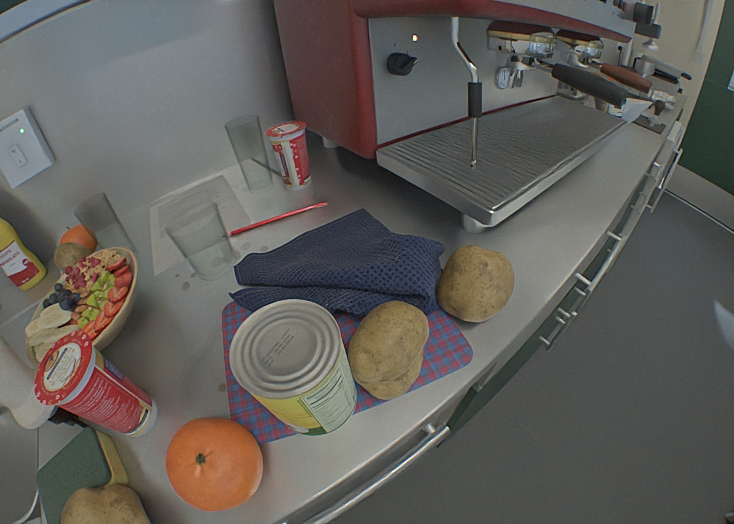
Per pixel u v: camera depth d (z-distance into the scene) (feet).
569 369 3.481
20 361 0.548
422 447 1.239
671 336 3.444
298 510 0.615
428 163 1.307
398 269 0.930
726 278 3.966
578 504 2.230
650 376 3.097
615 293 4.265
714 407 2.423
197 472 0.497
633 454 2.437
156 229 1.573
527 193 1.112
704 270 4.245
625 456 2.455
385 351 0.686
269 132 1.497
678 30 4.083
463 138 1.501
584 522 2.062
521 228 1.307
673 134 2.814
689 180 5.692
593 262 2.245
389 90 1.310
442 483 2.727
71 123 1.231
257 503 0.605
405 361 0.703
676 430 2.439
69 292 0.964
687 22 3.770
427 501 2.599
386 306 0.774
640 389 3.010
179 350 0.967
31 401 0.539
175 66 1.466
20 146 1.009
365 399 0.813
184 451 0.522
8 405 0.476
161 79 1.458
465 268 0.888
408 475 2.839
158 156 1.712
